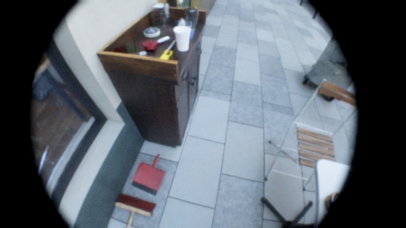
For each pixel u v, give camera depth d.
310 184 1.235
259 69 2.212
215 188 1.225
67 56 0.601
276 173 1.303
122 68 0.689
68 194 0.747
